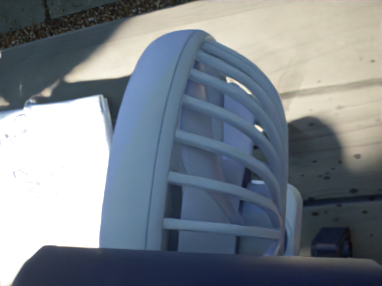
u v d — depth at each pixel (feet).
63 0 5.693
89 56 2.224
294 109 1.948
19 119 2.393
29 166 2.440
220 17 1.979
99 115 2.200
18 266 2.635
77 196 2.342
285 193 0.567
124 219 0.415
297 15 1.872
